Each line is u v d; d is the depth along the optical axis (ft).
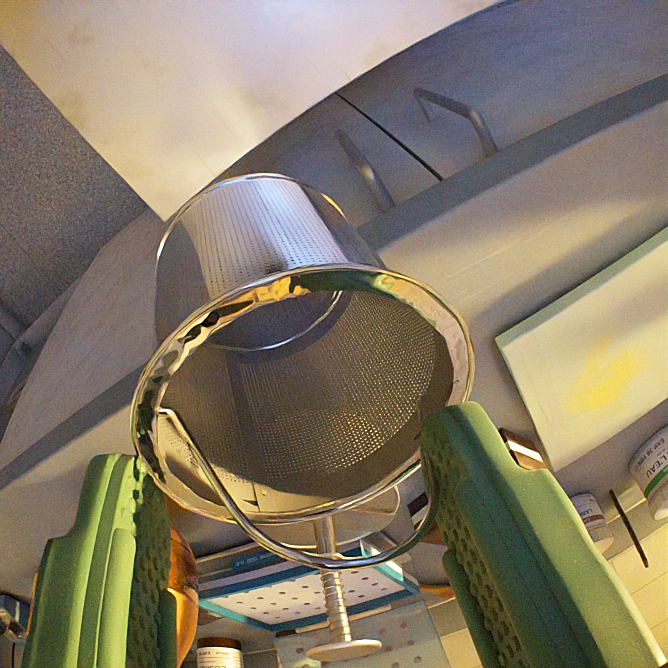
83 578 0.177
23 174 3.043
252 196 0.379
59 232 3.457
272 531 1.010
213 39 0.895
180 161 1.078
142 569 0.233
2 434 2.328
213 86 0.973
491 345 0.969
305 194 0.407
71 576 0.176
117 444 0.992
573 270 0.878
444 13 0.920
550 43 1.443
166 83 0.942
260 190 0.392
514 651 0.178
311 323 0.567
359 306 0.511
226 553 1.311
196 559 1.341
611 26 1.321
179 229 0.394
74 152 3.066
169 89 0.954
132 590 0.204
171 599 0.247
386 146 1.384
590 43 1.264
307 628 1.467
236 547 1.314
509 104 1.170
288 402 0.491
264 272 0.272
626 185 0.765
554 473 1.385
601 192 0.770
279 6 0.869
